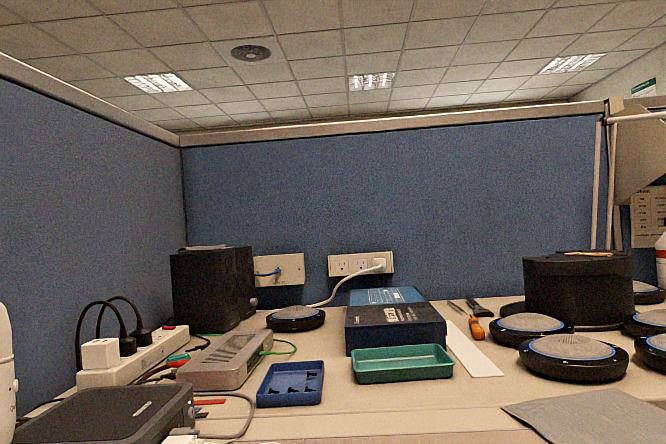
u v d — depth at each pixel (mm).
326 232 1057
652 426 379
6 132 545
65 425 364
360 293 922
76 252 662
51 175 620
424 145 1044
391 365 583
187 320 839
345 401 482
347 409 461
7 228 535
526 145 1030
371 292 925
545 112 1025
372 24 3657
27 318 557
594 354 493
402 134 1047
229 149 1071
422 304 761
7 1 2926
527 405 436
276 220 1065
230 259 880
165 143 1017
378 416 439
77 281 660
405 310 722
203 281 833
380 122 1048
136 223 848
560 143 1025
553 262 698
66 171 653
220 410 481
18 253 550
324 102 5917
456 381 516
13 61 562
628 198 1009
